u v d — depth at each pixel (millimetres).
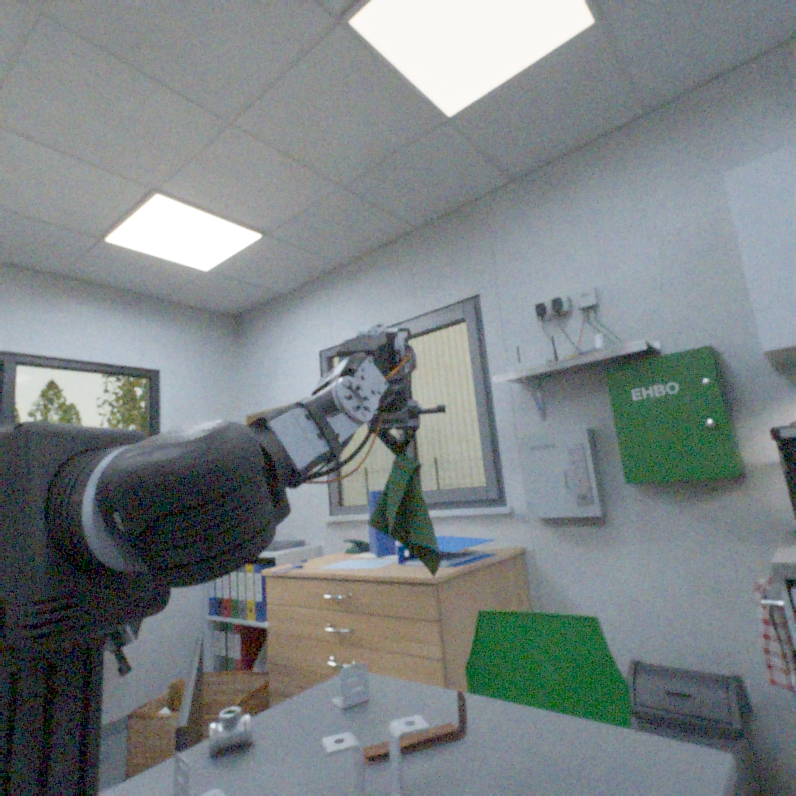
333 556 2610
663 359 1877
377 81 1828
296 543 3158
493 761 796
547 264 2359
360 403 581
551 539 2237
